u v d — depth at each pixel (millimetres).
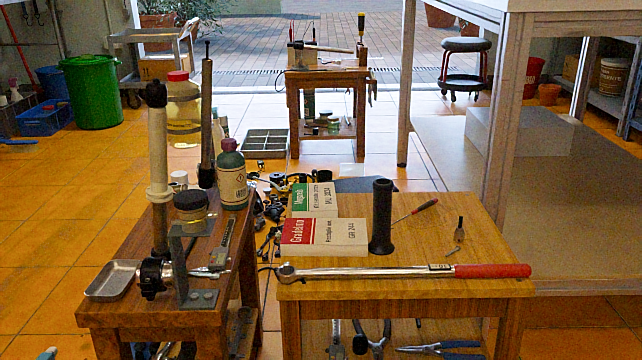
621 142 2689
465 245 868
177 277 760
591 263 1241
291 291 760
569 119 2299
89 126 3038
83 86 2933
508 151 1068
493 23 1047
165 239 792
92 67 2907
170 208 1107
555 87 3353
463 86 3366
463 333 1016
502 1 964
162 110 705
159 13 5821
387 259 833
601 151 1927
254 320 1233
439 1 1533
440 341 997
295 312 780
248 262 1224
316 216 933
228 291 848
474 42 3291
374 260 831
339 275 774
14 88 3149
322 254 843
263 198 2152
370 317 791
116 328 825
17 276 1654
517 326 790
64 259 1743
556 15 956
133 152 2695
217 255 904
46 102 3256
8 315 1473
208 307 782
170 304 800
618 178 1698
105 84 2986
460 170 1786
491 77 3729
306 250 841
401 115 2328
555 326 1384
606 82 3075
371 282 775
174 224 759
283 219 1976
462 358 942
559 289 1217
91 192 2241
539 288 1222
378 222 828
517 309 777
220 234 999
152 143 721
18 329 1416
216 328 815
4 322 1444
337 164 2485
